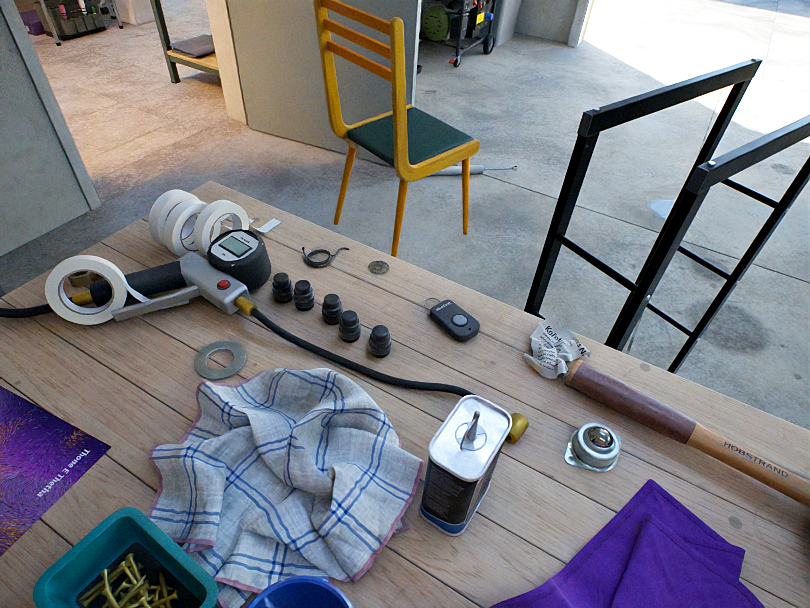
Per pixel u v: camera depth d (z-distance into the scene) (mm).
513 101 3421
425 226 2333
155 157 2642
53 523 441
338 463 460
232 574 401
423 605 411
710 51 4443
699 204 818
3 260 2012
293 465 451
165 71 3464
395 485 473
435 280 698
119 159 2608
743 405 574
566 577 431
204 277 618
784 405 1708
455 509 418
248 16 2469
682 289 2112
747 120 3407
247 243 643
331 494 448
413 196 2509
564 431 536
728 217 2529
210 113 3043
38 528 438
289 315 636
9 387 538
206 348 585
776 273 2224
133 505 456
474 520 463
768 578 441
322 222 2312
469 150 1987
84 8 3767
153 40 3883
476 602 415
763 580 440
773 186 2779
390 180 2606
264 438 484
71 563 387
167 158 2641
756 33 4930
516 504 476
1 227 1990
